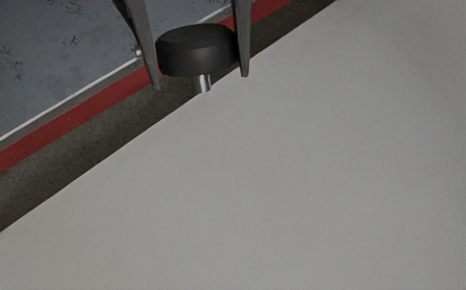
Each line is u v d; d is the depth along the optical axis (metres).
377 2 0.815
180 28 0.502
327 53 0.799
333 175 0.762
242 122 0.779
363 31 0.806
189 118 0.781
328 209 0.752
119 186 0.763
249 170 0.765
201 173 0.765
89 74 0.884
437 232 0.744
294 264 0.738
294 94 0.787
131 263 0.741
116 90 0.913
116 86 0.908
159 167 0.767
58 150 1.617
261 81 0.791
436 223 0.747
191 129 0.778
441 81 0.788
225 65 0.486
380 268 0.735
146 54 0.478
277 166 0.765
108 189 0.762
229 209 0.754
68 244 0.747
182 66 0.483
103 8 0.908
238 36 0.477
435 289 0.729
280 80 0.791
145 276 0.737
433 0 0.815
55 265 0.742
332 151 0.769
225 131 0.777
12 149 0.890
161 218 0.753
